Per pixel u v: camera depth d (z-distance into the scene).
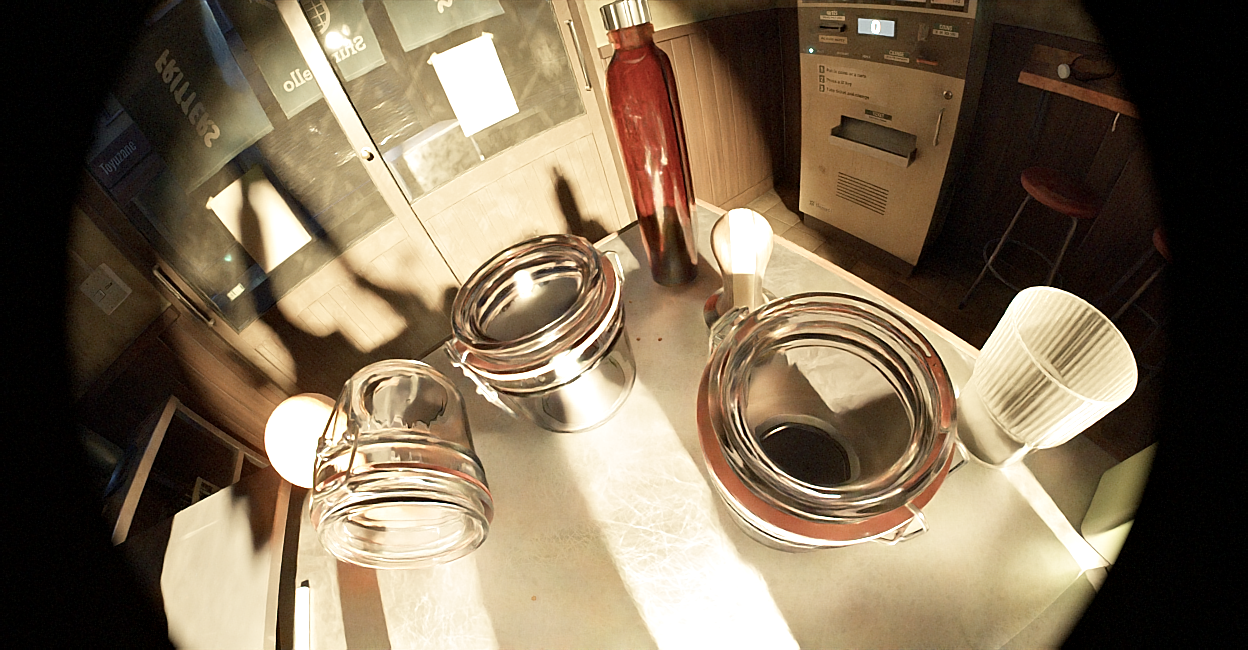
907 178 1.071
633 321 0.286
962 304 1.111
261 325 0.929
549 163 1.334
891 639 0.102
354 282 1.090
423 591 0.168
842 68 1.039
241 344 0.904
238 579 0.152
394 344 1.291
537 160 1.302
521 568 0.172
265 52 0.676
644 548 0.168
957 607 0.099
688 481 0.189
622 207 1.617
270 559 0.164
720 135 1.620
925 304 1.201
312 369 1.123
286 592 0.170
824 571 0.135
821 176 1.429
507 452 0.230
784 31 1.436
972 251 1.219
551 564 0.172
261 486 0.211
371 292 1.144
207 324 0.775
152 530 0.191
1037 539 0.100
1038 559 0.094
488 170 1.209
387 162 1.566
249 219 0.789
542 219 1.441
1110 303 0.721
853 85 1.046
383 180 0.985
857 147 1.121
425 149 1.639
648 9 0.185
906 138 1.013
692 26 1.216
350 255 1.031
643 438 0.215
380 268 1.125
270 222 0.835
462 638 0.146
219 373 0.869
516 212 1.366
